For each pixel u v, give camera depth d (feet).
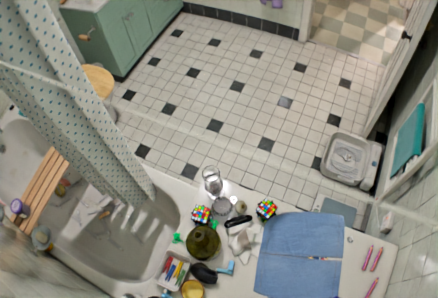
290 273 3.712
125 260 5.899
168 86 8.516
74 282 3.812
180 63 8.903
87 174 4.463
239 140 7.644
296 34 8.976
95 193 6.612
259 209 3.931
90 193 6.615
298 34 8.942
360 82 8.385
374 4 10.189
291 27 8.823
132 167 4.420
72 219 6.330
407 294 2.880
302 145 7.519
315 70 8.610
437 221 2.935
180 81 8.579
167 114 8.086
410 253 3.327
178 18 9.917
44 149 6.998
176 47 9.234
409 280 3.007
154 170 5.369
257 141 7.613
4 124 6.039
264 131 7.749
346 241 3.874
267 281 3.683
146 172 4.989
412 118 4.416
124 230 6.211
